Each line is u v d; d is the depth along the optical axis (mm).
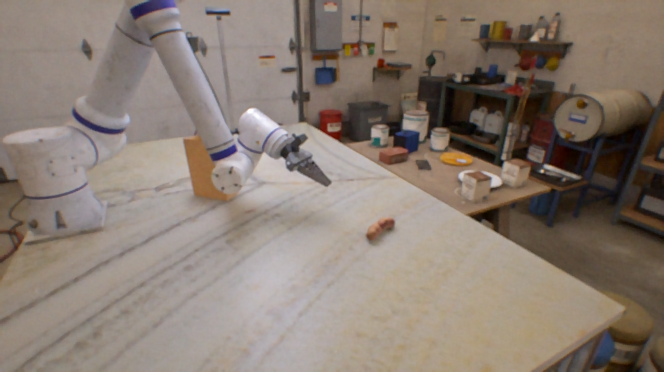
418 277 887
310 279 878
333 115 4394
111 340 704
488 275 896
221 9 1788
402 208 1224
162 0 861
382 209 1216
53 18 3110
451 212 1200
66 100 3377
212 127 991
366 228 1101
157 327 735
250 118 1118
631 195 2989
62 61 3251
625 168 2914
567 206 3033
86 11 3191
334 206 1234
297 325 742
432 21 4756
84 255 963
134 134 3752
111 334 718
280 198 1289
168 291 835
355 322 751
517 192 1590
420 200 1281
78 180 1052
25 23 3042
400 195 1318
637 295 2028
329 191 1346
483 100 4220
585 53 3131
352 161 1647
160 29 881
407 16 4728
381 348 691
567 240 2548
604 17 2950
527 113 3734
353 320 756
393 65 4722
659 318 1868
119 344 696
